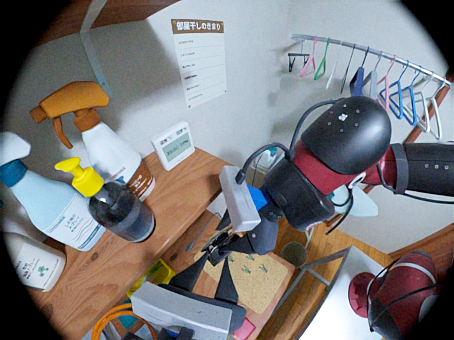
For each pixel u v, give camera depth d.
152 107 0.309
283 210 0.175
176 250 0.580
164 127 0.364
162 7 0.145
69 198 0.144
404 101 0.472
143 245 0.198
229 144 0.689
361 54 0.488
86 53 0.145
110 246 0.191
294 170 0.167
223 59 0.407
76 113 0.124
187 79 0.346
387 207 0.853
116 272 0.164
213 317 0.090
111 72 0.199
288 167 0.174
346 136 0.125
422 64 0.320
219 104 0.503
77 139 0.199
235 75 0.494
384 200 0.846
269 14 0.451
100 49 0.162
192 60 0.326
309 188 0.155
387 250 1.046
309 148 0.152
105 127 0.161
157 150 0.263
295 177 0.165
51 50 0.101
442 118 0.362
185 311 0.091
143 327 0.351
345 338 0.313
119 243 0.197
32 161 0.138
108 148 0.169
